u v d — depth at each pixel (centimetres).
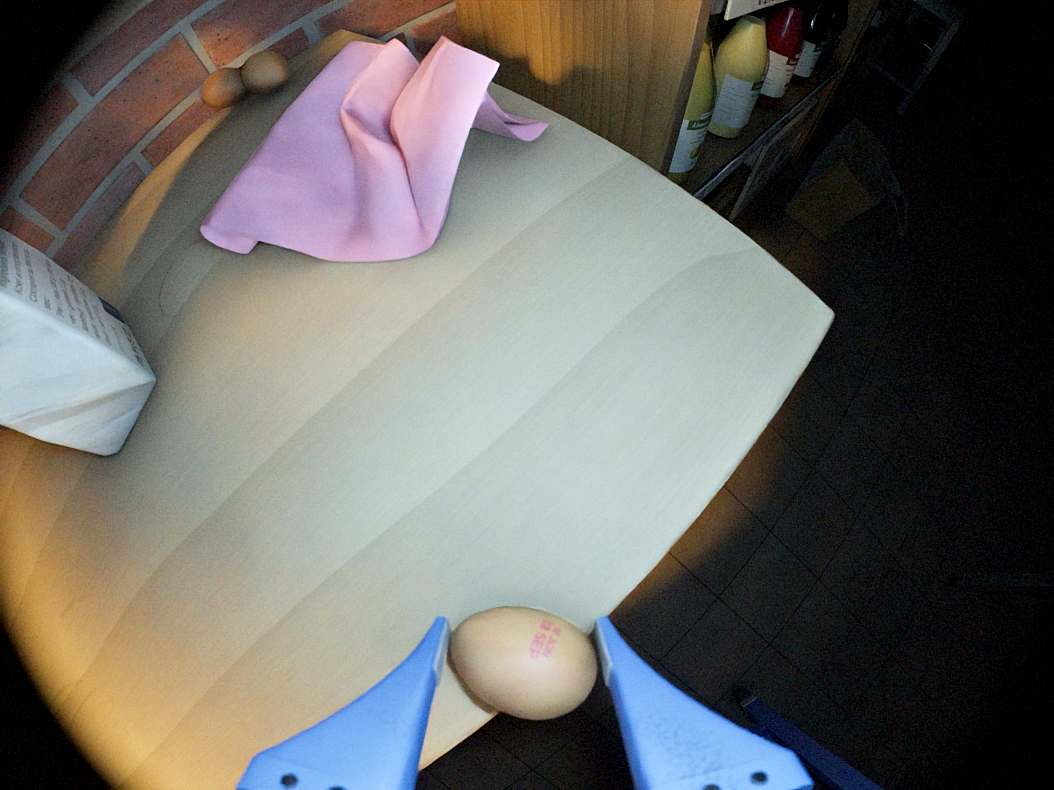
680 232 21.3
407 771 7.4
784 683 78.1
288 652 15.8
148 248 23.9
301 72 29.3
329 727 8.1
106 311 18.5
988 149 138.1
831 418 97.2
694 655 82.7
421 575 16.9
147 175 28.5
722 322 19.7
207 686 15.0
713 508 92.8
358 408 19.2
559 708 11.8
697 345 19.4
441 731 14.7
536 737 78.5
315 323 20.6
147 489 18.3
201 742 13.8
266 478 18.3
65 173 20.1
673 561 89.8
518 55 40.7
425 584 16.8
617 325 19.8
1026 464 86.2
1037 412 91.1
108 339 16.2
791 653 80.4
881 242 113.7
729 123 56.1
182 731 13.9
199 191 25.2
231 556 17.2
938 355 100.6
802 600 84.3
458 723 14.8
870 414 96.7
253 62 24.8
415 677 10.8
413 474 18.2
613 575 16.6
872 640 78.3
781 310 19.8
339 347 20.1
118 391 17.1
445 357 19.7
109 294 23.0
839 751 68.8
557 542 17.1
